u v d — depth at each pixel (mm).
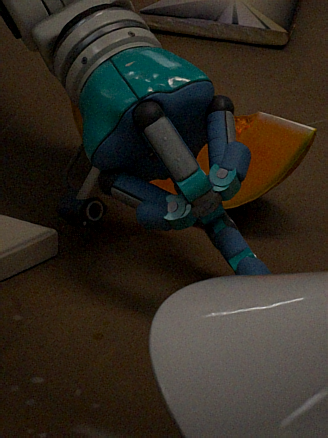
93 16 728
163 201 688
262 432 367
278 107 943
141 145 698
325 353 374
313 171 862
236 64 1005
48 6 752
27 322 702
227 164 688
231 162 688
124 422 634
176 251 770
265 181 769
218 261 762
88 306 717
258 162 772
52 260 756
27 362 672
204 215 694
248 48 1032
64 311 712
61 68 732
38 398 647
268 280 415
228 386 373
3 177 837
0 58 996
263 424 368
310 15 1097
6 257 729
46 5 752
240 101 949
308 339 376
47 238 748
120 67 703
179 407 372
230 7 1059
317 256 771
